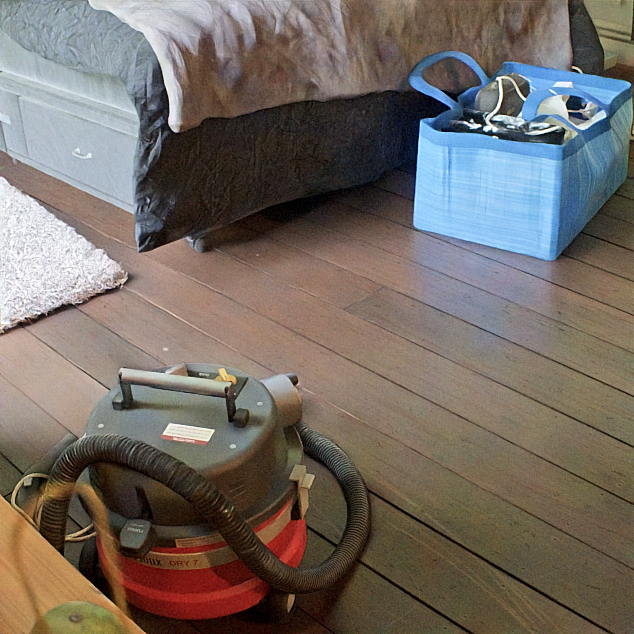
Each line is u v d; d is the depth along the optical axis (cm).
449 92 290.8
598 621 143.6
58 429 194.8
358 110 258.0
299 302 232.5
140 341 221.8
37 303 231.0
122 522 136.2
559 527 162.5
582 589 149.8
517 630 143.9
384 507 170.3
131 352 218.1
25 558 85.5
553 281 234.2
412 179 290.3
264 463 138.6
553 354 207.5
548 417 189.0
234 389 147.7
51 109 274.9
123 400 144.2
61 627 69.9
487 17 287.7
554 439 183.0
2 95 296.2
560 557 156.4
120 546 131.7
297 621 148.7
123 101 244.4
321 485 176.4
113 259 257.3
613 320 217.6
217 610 142.5
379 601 151.4
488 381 200.7
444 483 174.6
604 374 199.9
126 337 223.6
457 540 162.0
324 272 244.4
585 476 173.2
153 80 214.9
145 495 133.7
